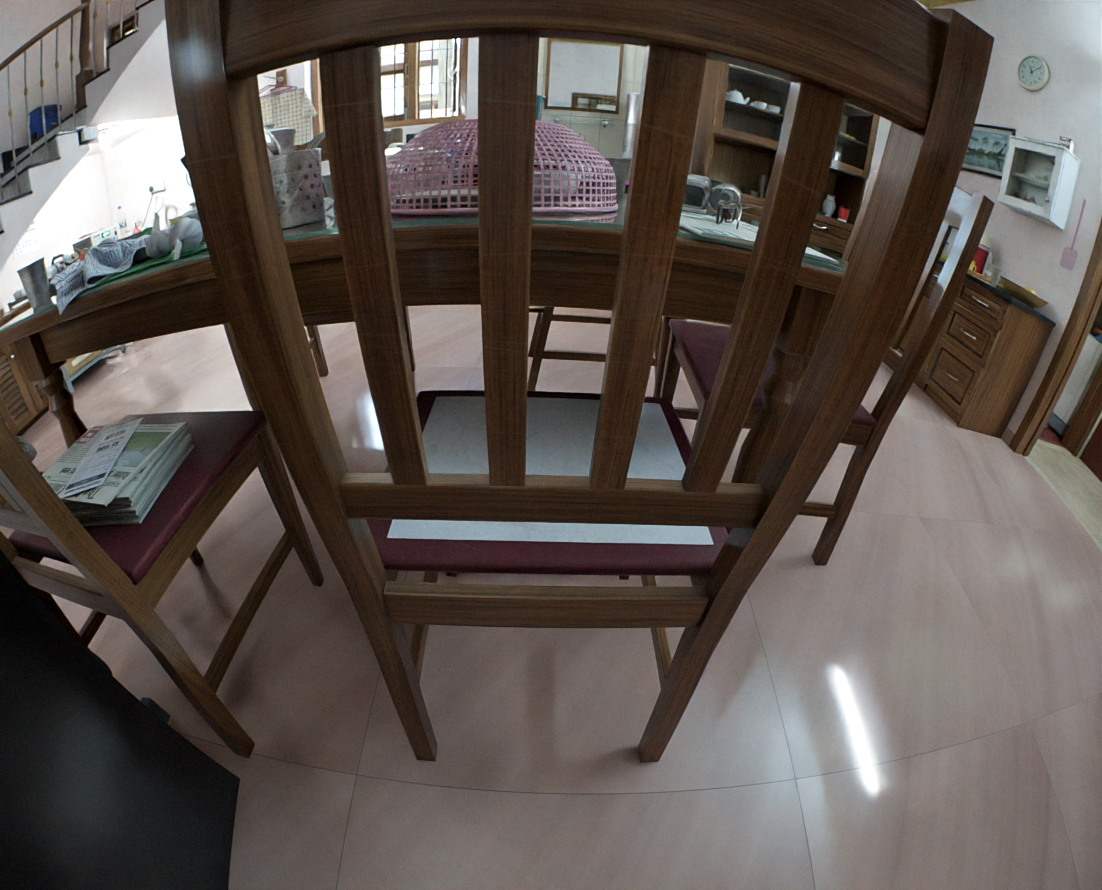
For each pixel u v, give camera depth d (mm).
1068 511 1489
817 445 324
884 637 975
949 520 1334
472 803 708
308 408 301
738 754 782
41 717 272
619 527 551
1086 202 919
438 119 2436
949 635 972
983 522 1344
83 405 1756
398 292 253
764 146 2139
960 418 1917
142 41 952
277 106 2079
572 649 946
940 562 1175
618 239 467
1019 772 665
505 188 201
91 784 319
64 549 347
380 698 837
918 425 1867
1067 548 1272
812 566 1143
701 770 762
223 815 580
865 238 216
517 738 801
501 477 368
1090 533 1374
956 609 1037
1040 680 839
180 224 438
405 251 481
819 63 126
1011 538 1288
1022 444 1804
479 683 879
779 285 239
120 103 1284
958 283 600
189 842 467
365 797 694
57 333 528
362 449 1421
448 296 579
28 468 281
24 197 1029
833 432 313
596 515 398
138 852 355
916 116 133
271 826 625
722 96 1929
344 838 635
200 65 110
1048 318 1390
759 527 402
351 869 598
